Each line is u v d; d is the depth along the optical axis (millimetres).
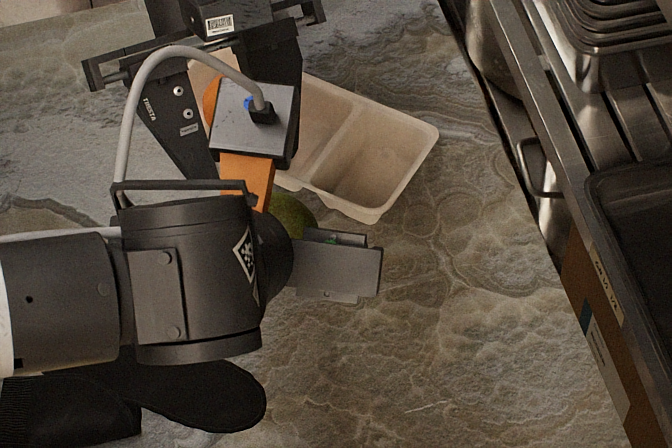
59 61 1219
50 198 1125
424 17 1243
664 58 1528
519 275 1070
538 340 1034
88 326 568
